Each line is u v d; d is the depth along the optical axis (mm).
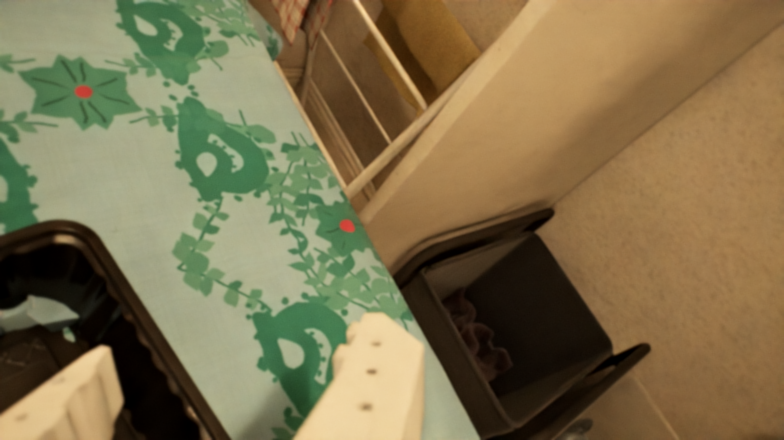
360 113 1390
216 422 157
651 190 855
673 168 824
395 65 652
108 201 215
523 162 640
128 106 247
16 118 215
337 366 96
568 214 978
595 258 952
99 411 95
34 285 172
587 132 668
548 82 460
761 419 794
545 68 431
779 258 739
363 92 1365
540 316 970
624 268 914
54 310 176
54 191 206
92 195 213
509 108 467
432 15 813
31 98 224
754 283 768
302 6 749
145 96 256
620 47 474
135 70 262
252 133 278
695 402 864
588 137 692
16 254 161
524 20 367
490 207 756
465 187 608
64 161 215
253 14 375
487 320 1069
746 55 725
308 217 263
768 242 745
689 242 826
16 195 198
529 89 453
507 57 383
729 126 756
